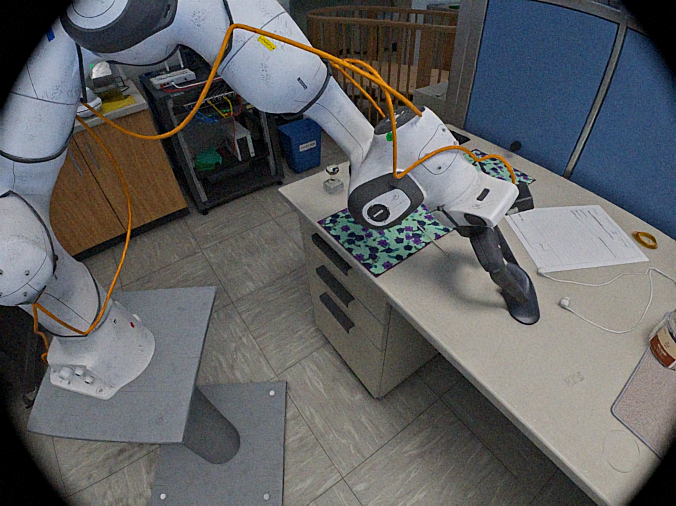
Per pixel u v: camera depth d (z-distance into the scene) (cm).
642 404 44.5
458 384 123.3
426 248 70.8
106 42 26.3
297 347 136.1
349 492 98.6
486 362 51.9
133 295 72.1
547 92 85.8
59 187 142.9
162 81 153.2
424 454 106.2
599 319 56.6
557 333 55.1
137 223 179.1
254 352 134.8
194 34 32.4
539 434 43.5
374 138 42.2
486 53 94.9
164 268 169.8
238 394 121.0
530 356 52.3
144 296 71.8
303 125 231.2
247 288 159.2
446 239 72.7
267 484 99.3
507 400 47.3
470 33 95.6
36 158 32.6
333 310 101.5
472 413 115.2
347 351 116.7
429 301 60.8
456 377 125.3
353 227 76.2
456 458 104.7
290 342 137.8
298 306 151.0
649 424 42.1
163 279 164.3
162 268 169.8
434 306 60.0
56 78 30.1
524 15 80.2
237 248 179.5
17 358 109.3
